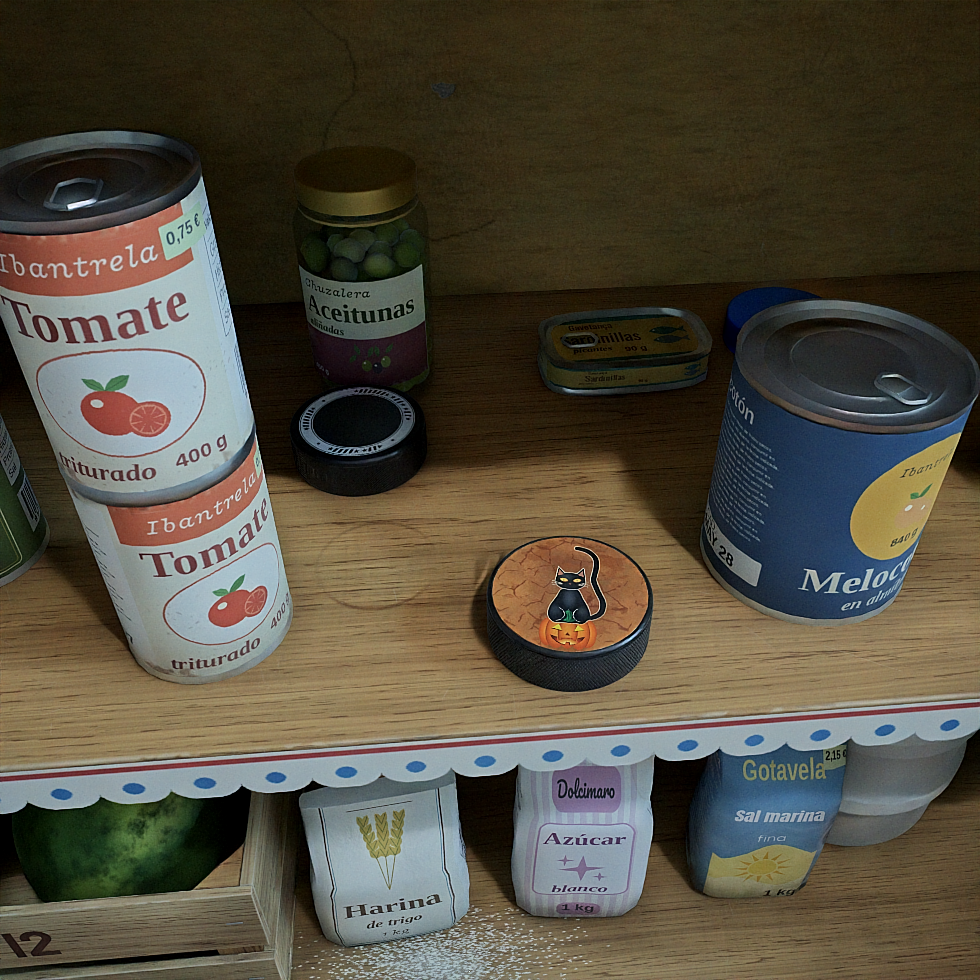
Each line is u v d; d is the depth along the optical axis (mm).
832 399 390
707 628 445
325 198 496
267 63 584
